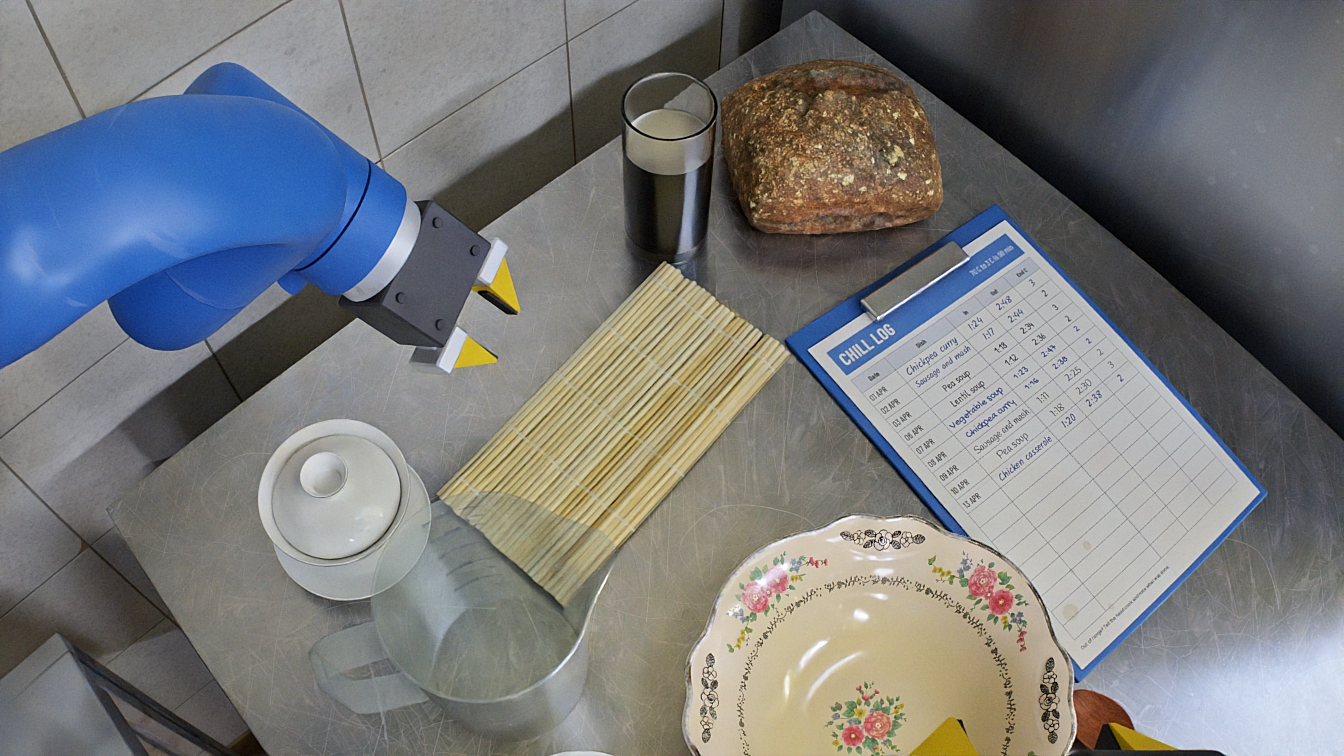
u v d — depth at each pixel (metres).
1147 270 0.852
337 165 0.496
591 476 0.753
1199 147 0.770
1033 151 0.924
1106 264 0.854
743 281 0.842
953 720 0.279
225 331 0.898
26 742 0.714
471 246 0.651
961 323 0.818
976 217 0.870
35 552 0.882
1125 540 0.728
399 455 0.695
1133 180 0.848
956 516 0.740
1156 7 0.725
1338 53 0.617
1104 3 0.762
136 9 0.628
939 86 0.969
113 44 0.632
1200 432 0.771
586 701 0.682
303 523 0.664
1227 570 0.720
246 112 0.457
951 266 0.835
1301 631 0.693
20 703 0.730
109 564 0.977
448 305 0.642
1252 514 0.741
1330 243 0.713
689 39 1.105
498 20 0.888
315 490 0.662
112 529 0.948
